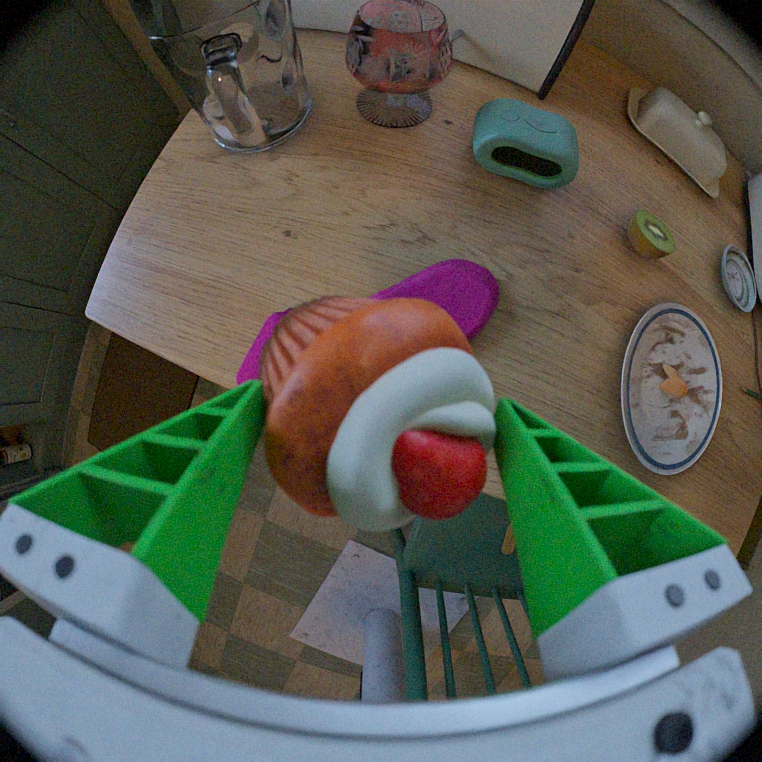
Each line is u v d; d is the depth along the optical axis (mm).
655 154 281
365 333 75
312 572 1027
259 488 1020
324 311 95
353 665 1037
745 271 272
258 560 1024
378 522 81
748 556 563
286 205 276
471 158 278
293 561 1026
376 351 74
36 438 834
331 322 86
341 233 278
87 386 1001
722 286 286
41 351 737
